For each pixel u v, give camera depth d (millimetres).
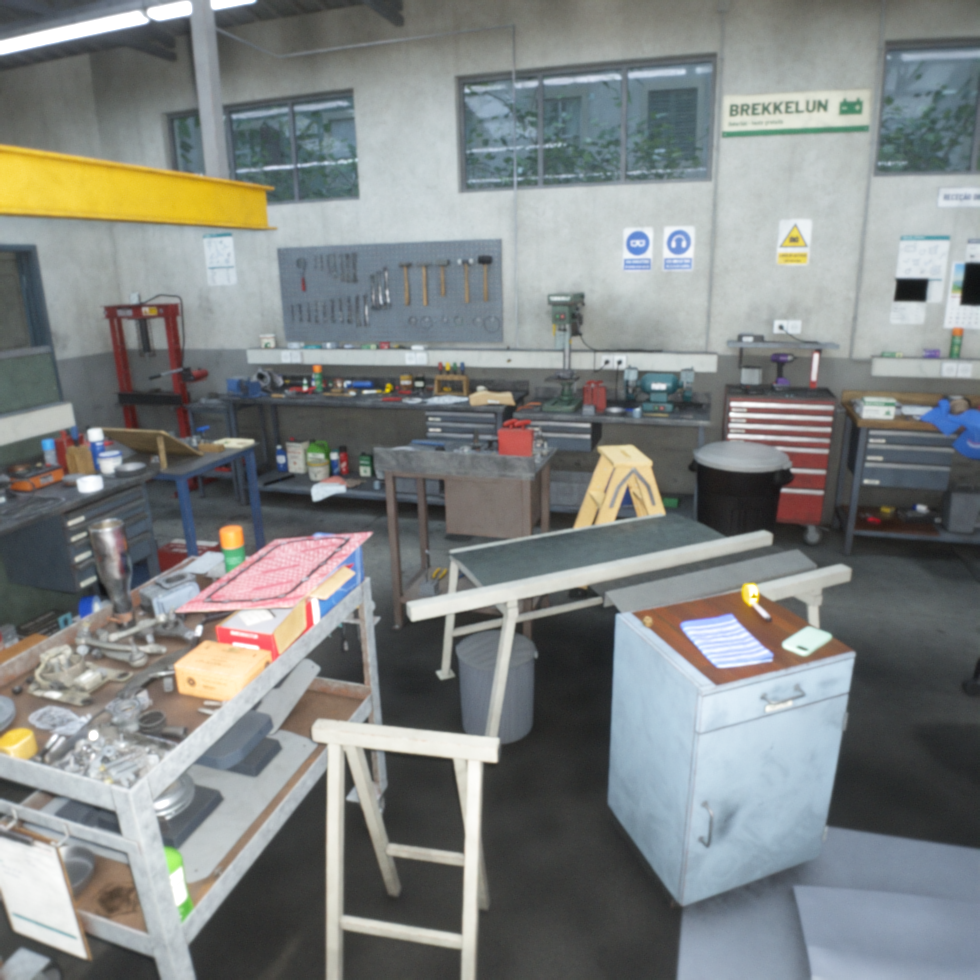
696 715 1793
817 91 4312
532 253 5132
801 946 1886
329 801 1715
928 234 4361
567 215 4984
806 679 1864
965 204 4250
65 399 5815
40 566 3124
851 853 2193
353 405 5130
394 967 1865
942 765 2568
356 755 1728
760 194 4584
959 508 4309
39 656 1750
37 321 5564
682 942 1917
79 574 3093
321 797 2509
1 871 1417
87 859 1599
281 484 5709
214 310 6054
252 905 2062
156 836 1299
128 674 1690
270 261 5765
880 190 4371
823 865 2153
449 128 5045
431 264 5356
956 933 1836
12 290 7050
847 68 4230
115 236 6139
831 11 4166
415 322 5493
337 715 2161
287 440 6212
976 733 2737
